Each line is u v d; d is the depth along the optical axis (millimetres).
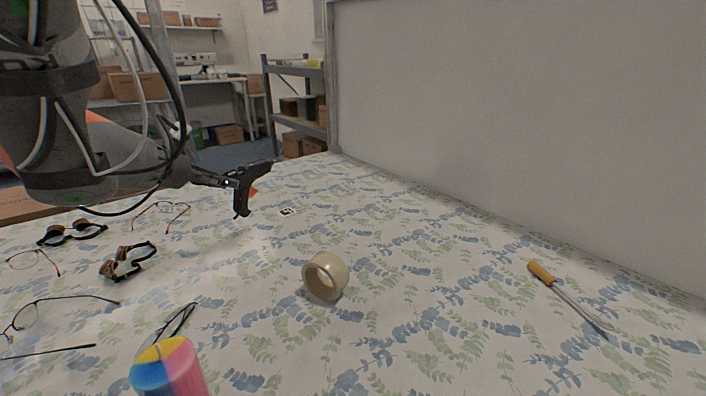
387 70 1167
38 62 305
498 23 806
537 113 792
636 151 657
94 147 434
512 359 518
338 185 1194
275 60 3006
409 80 1096
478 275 711
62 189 403
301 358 523
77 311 622
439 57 974
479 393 467
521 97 812
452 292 662
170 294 664
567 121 744
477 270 727
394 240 845
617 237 728
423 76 1043
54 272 734
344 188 1167
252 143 4338
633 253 712
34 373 502
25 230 910
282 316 606
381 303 635
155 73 1894
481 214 974
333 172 1322
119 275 722
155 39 2325
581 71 695
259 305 633
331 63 1410
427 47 999
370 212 992
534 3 730
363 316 604
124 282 700
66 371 505
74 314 615
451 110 993
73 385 484
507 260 760
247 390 474
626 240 716
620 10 617
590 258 765
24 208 1783
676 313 604
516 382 482
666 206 644
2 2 254
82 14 3345
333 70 1419
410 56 1063
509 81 825
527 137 828
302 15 3122
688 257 639
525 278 700
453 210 1000
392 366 508
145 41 263
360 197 1095
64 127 359
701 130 575
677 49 571
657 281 687
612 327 575
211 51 4241
